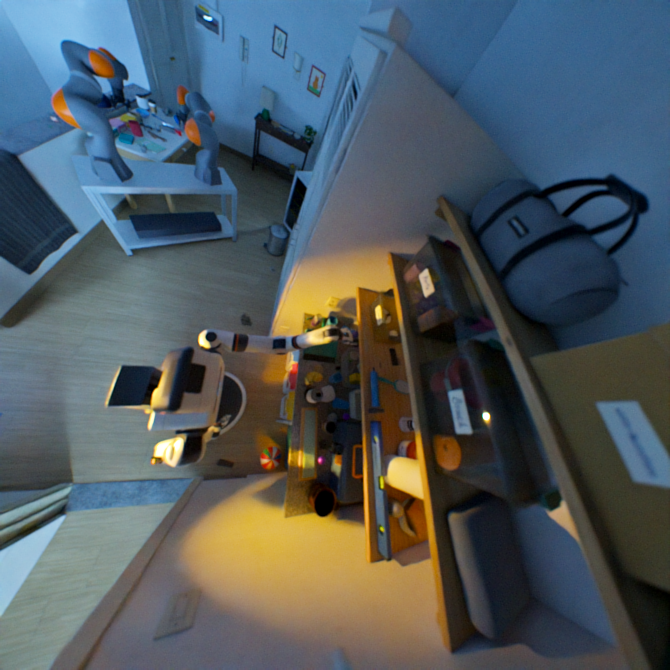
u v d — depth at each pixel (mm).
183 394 477
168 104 2156
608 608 206
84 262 1605
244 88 2535
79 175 1226
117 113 1617
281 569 554
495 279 502
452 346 796
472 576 374
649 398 235
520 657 322
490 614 342
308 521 837
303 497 927
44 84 1766
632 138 449
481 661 320
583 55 568
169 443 706
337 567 565
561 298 360
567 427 302
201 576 513
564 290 354
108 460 1192
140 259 1836
